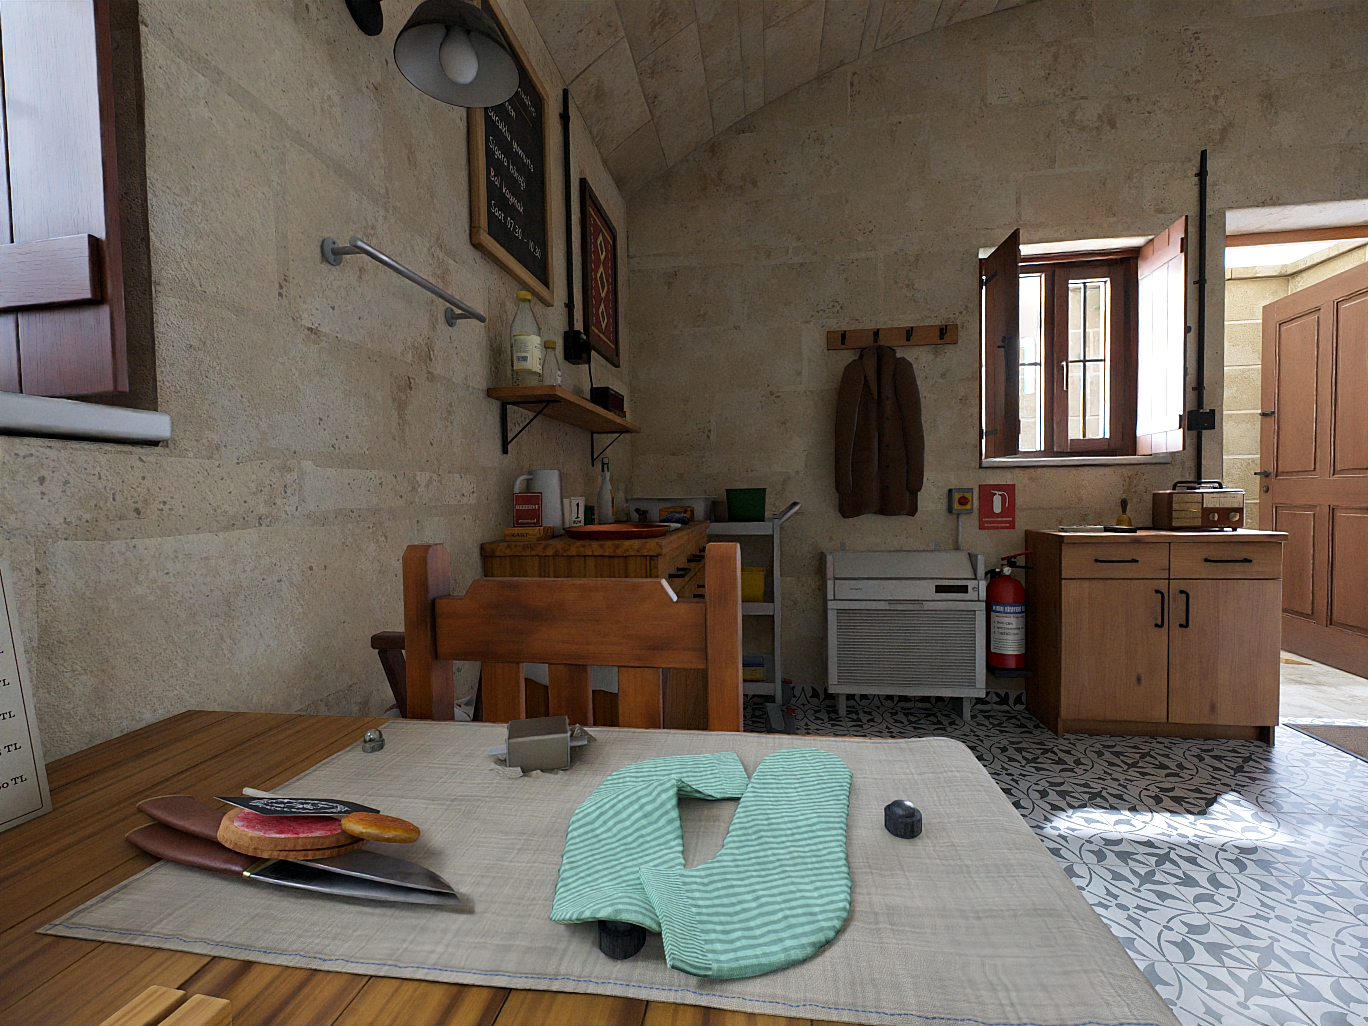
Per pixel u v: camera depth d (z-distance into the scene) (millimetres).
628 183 2678
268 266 792
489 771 490
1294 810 1786
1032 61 2538
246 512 755
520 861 368
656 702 653
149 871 366
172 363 663
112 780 490
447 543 1223
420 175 1144
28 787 433
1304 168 2406
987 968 280
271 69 801
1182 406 2304
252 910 329
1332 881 1466
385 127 1043
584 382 2149
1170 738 2309
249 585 757
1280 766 2064
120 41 636
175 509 663
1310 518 3282
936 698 2685
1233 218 2524
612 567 1322
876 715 2601
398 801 442
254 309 771
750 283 2746
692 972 270
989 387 2649
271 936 309
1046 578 2414
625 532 1363
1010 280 2424
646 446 2846
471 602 684
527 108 1623
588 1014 261
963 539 2653
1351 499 3015
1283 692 2793
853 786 454
